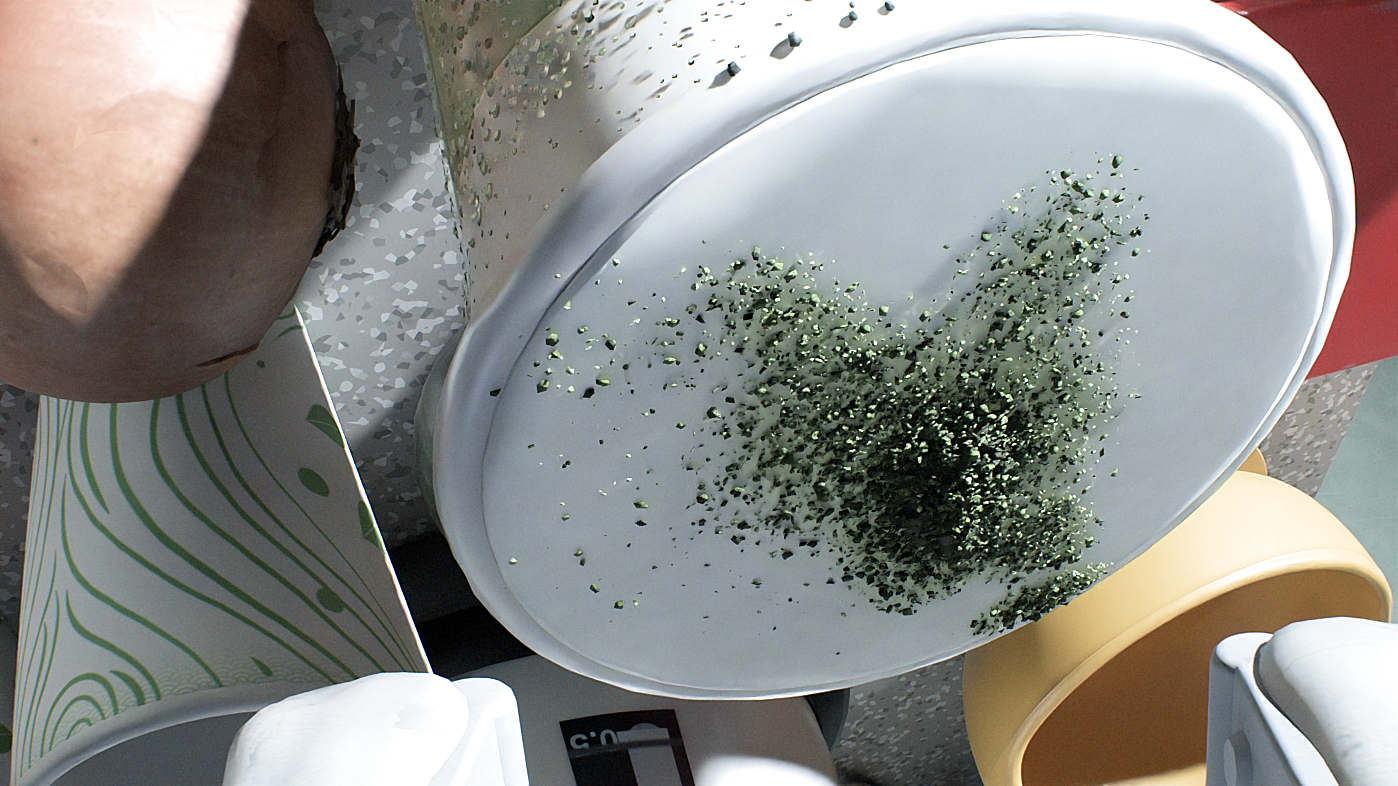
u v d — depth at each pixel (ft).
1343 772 0.211
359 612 0.839
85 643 0.788
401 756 0.235
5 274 0.687
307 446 0.923
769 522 0.537
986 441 0.535
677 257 0.441
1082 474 0.573
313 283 1.056
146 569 0.811
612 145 0.463
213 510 0.843
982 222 0.466
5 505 1.109
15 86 0.666
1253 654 0.248
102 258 0.688
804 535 0.547
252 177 0.718
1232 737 0.241
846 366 0.493
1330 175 0.502
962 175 0.450
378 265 1.063
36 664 0.808
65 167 0.671
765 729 1.284
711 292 0.454
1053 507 0.582
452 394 0.464
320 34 0.780
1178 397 0.558
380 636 0.838
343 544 0.876
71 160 0.671
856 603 0.588
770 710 1.305
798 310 0.469
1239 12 0.782
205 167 0.699
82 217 0.678
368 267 1.061
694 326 0.461
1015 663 1.391
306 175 0.751
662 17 0.477
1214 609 1.641
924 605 0.604
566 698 1.215
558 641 0.556
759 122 0.419
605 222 0.427
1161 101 0.452
